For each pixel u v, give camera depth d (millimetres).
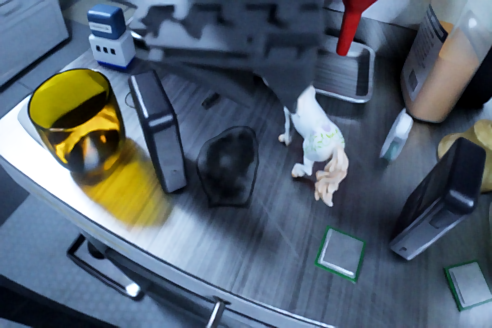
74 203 235
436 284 195
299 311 183
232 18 97
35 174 251
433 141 322
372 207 256
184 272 203
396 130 301
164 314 775
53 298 750
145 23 116
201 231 231
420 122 346
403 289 194
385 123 344
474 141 269
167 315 774
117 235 219
